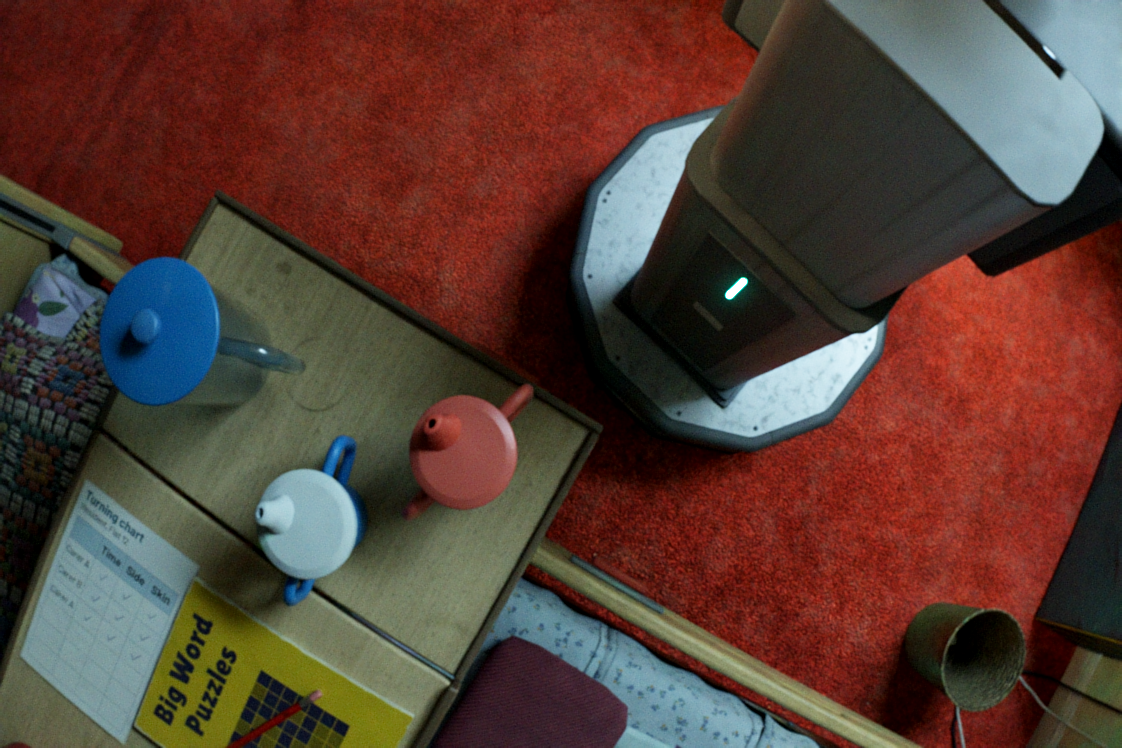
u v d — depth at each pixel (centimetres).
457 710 100.9
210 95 175.2
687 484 168.2
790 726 119.0
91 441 73.5
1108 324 171.7
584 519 167.5
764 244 77.0
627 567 166.7
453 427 63.5
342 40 176.3
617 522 167.5
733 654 118.6
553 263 171.9
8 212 103.8
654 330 142.9
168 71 175.8
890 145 49.8
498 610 72.2
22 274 115.4
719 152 73.0
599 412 169.4
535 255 172.1
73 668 71.6
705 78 175.7
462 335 170.6
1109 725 139.7
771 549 167.1
